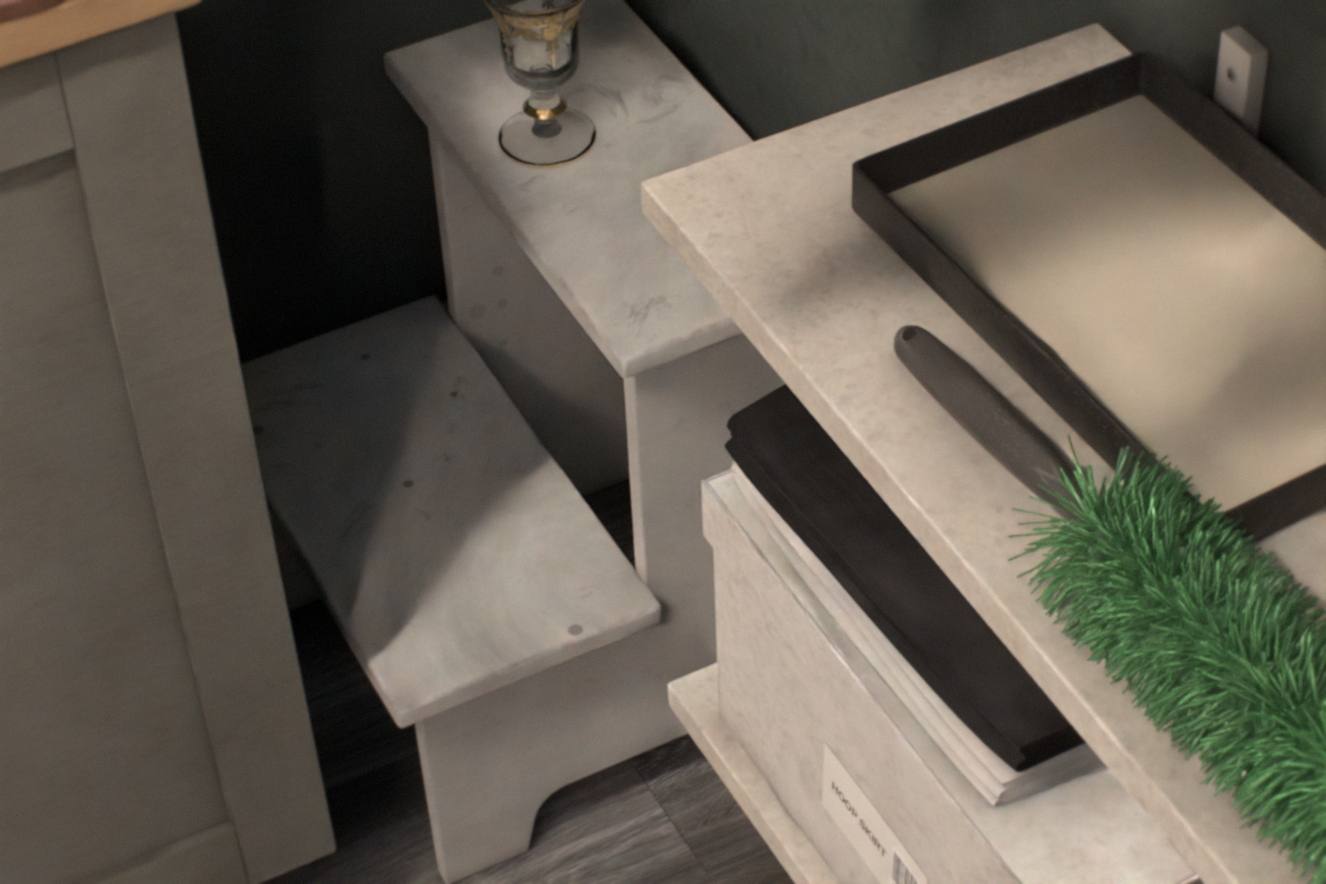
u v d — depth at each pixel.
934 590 1.400
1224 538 1.129
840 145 1.448
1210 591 1.121
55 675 1.758
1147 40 1.507
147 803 1.876
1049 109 1.440
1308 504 1.231
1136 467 1.170
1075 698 1.168
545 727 2.047
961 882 1.415
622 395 2.361
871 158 1.392
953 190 1.412
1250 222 1.387
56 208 1.534
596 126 1.990
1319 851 1.034
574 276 1.868
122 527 1.708
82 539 1.697
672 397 1.890
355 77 2.222
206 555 1.747
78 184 1.531
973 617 1.386
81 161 1.513
